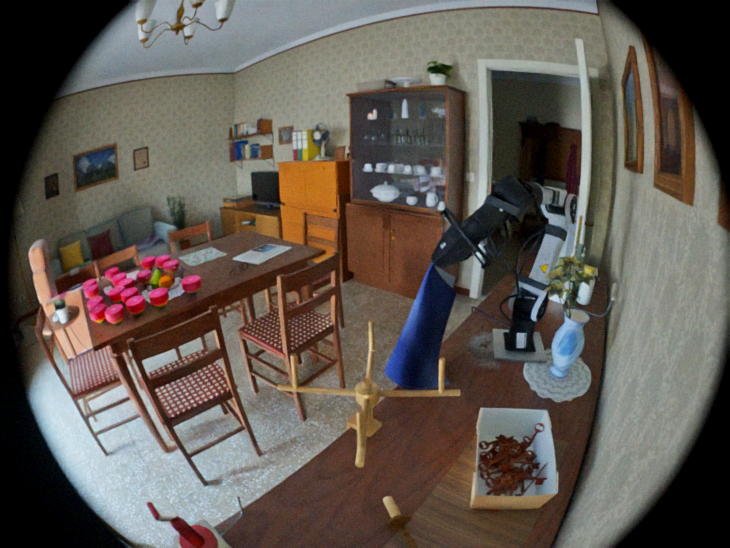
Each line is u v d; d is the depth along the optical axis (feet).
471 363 2.712
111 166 10.436
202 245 7.036
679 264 0.936
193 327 3.477
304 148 11.139
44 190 7.774
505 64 7.039
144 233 11.928
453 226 2.246
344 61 10.065
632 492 0.620
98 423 4.547
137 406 3.918
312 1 7.129
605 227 6.949
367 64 9.599
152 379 3.192
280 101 12.568
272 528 1.316
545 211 2.659
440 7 7.321
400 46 8.664
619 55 2.759
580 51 3.751
